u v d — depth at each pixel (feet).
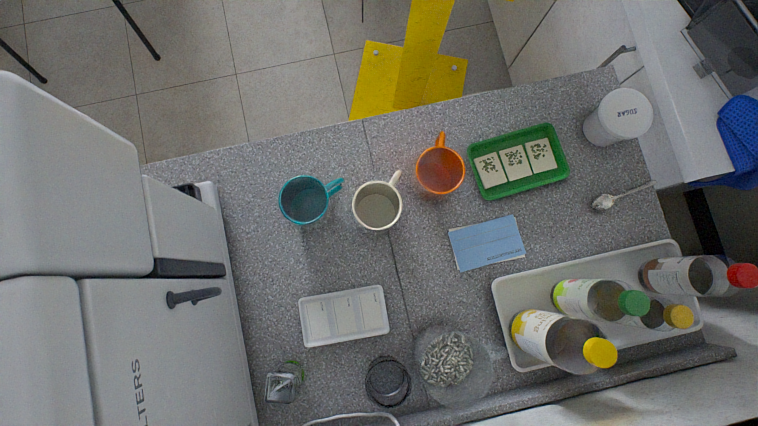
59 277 1.107
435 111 2.779
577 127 2.768
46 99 1.191
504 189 2.692
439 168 2.701
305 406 2.496
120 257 1.387
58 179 1.167
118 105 5.731
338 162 2.723
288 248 2.637
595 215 2.680
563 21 4.022
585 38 3.756
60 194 1.161
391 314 2.579
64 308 1.080
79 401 1.061
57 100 1.249
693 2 2.895
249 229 2.654
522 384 2.522
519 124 2.769
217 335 2.090
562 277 2.610
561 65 4.213
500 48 5.890
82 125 1.337
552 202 2.691
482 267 2.626
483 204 2.687
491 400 2.411
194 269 1.984
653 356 2.530
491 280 2.614
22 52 5.840
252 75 5.808
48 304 1.029
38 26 5.900
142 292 1.476
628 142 2.755
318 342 2.533
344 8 5.969
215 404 1.884
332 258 2.629
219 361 2.042
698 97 2.805
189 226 2.039
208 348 1.944
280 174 2.709
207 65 5.826
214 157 2.723
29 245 1.021
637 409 2.026
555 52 4.267
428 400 2.506
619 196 2.653
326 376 2.522
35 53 5.839
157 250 1.661
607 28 3.453
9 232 1.007
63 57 5.832
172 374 1.559
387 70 5.781
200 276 2.118
